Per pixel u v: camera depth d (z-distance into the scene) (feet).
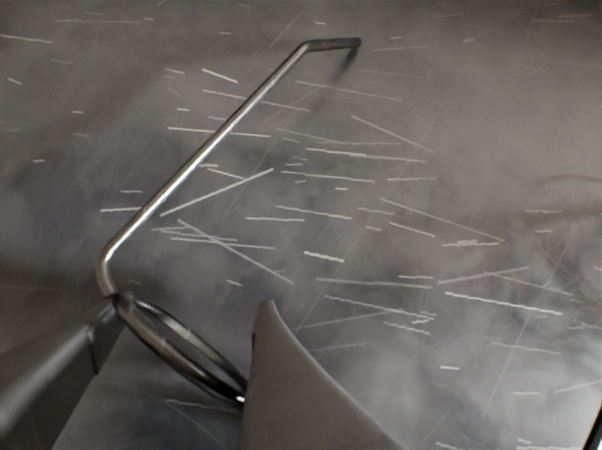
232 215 0.497
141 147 0.522
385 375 0.446
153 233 0.489
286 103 0.544
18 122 0.530
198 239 0.488
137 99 0.543
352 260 0.483
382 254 0.486
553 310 0.469
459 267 0.482
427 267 0.482
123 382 0.440
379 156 0.523
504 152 0.528
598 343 0.459
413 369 0.448
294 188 0.509
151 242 0.486
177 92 0.547
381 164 0.520
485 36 0.581
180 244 0.486
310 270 0.479
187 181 0.509
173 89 0.548
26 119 0.531
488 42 0.578
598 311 0.470
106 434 0.425
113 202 0.500
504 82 0.559
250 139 0.528
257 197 0.505
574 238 0.495
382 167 0.519
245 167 0.516
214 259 0.481
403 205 0.504
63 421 0.301
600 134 0.537
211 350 0.436
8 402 0.247
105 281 0.348
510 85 0.557
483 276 0.480
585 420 0.436
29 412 0.262
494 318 0.466
